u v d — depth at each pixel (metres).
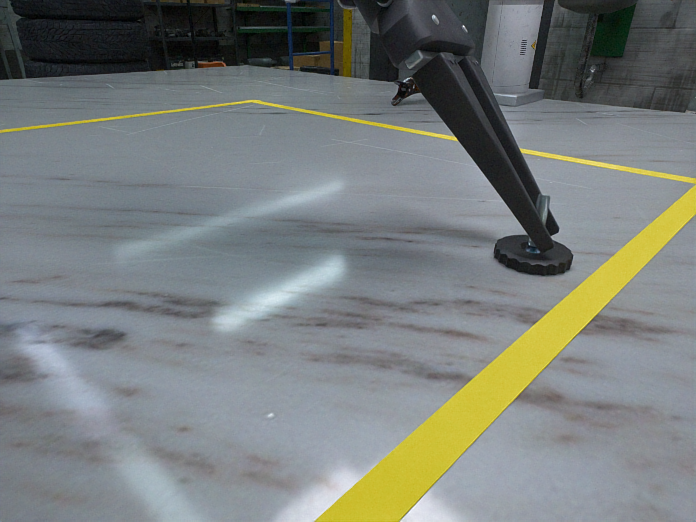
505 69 0.873
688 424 0.193
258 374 0.217
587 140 0.632
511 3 0.830
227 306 0.267
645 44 1.874
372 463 0.174
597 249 0.337
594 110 0.832
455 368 0.221
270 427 0.189
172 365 0.222
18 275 0.297
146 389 0.208
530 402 0.203
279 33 7.839
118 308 0.264
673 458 0.179
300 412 0.196
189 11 4.537
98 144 0.591
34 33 2.788
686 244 0.345
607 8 1.663
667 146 0.603
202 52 7.007
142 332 0.245
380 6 0.297
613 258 0.323
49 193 0.430
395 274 0.302
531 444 0.183
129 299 0.273
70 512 0.157
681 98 1.851
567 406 0.201
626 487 0.167
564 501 0.162
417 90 0.879
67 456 0.177
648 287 0.290
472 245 0.341
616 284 0.292
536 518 0.156
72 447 0.180
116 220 0.376
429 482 0.167
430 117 0.773
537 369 0.221
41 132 0.644
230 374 0.216
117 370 0.219
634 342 0.241
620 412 0.198
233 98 0.929
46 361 0.224
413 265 0.313
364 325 0.251
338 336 0.243
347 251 0.331
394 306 0.268
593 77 1.910
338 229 0.365
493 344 0.238
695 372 0.222
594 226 0.374
